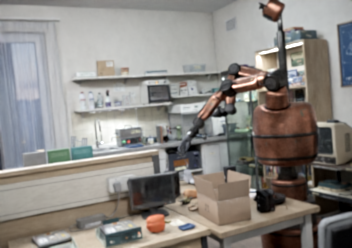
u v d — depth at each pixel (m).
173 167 4.446
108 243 1.510
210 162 4.640
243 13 4.723
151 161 2.044
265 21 4.381
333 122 3.152
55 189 1.808
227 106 2.631
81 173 1.864
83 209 1.880
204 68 5.278
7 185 1.714
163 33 4.995
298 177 2.393
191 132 2.427
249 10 4.615
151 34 4.918
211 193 1.713
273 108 2.231
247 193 1.734
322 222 1.188
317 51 3.562
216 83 5.366
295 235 2.228
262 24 4.431
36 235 1.747
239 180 1.706
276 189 2.357
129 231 1.546
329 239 1.183
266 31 4.382
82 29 4.517
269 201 1.815
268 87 2.209
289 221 1.829
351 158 3.210
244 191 1.726
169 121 4.968
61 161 1.916
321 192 3.268
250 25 4.625
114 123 4.685
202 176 1.912
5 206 1.710
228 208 1.705
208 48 5.307
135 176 1.945
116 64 4.706
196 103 5.220
